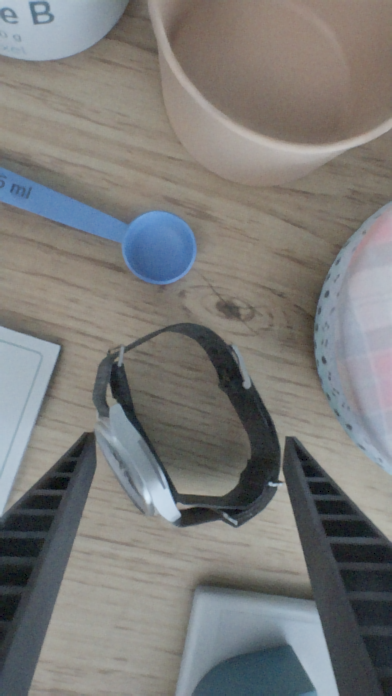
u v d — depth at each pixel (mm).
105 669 197
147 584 200
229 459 206
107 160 203
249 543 206
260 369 209
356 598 117
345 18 204
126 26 206
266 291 211
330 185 216
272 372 210
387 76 189
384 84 189
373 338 165
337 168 216
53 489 161
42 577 123
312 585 142
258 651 195
